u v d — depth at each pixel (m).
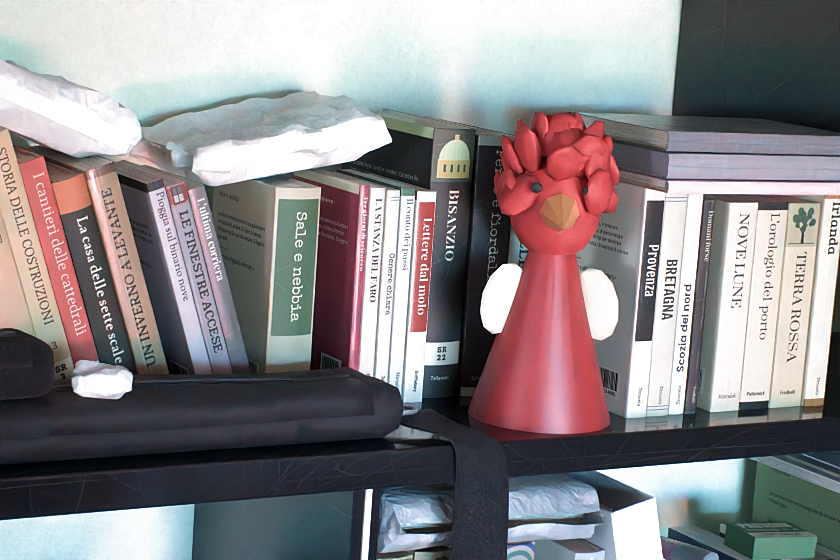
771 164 1.699
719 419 1.721
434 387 1.726
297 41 1.802
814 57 1.832
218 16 1.761
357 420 1.546
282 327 1.634
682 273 1.706
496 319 1.659
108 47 1.717
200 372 1.605
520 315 1.649
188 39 1.751
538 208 1.626
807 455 1.864
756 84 1.902
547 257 1.647
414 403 1.702
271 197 1.620
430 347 1.718
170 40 1.743
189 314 1.592
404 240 1.674
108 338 1.562
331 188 1.688
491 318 1.657
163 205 1.565
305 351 1.649
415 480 1.559
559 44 1.937
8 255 1.513
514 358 1.644
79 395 1.456
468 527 1.588
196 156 1.605
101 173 1.535
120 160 1.740
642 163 1.683
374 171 1.775
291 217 1.620
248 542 1.734
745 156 1.686
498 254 1.730
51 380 1.432
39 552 1.766
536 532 1.655
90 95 1.544
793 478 2.061
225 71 1.773
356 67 1.835
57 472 1.419
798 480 2.054
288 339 1.638
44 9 1.684
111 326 1.561
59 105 1.529
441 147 1.690
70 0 1.694
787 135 1.709
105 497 1.435
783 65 1.868
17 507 1.404
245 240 1.663
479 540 1.595
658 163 1.664
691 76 1.985
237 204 1.675
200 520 1.819
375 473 1.541
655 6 1.983
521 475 1.608
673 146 1.653
